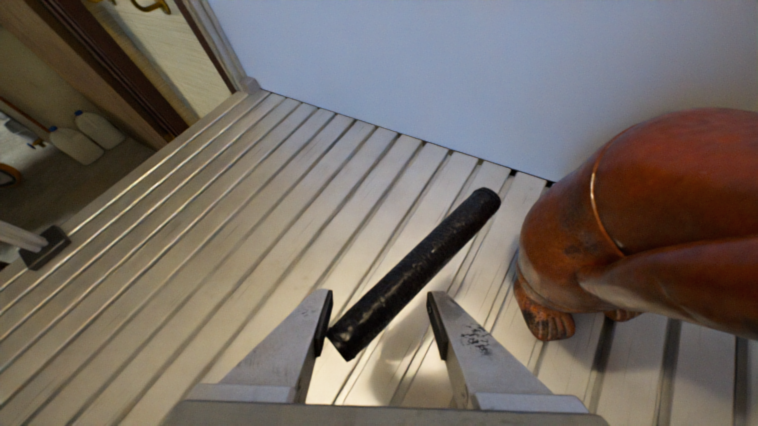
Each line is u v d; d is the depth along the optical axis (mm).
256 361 84
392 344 284
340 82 449
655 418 232
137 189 485
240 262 368
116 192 489
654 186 136
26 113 1659
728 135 125
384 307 106
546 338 260
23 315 375
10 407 309
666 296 111
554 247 203
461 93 340
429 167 408
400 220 366
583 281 175
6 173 1744
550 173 354
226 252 380
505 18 255
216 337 317
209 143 532
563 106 285
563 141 313
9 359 342
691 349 244
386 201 386
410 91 382
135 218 445
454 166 402
